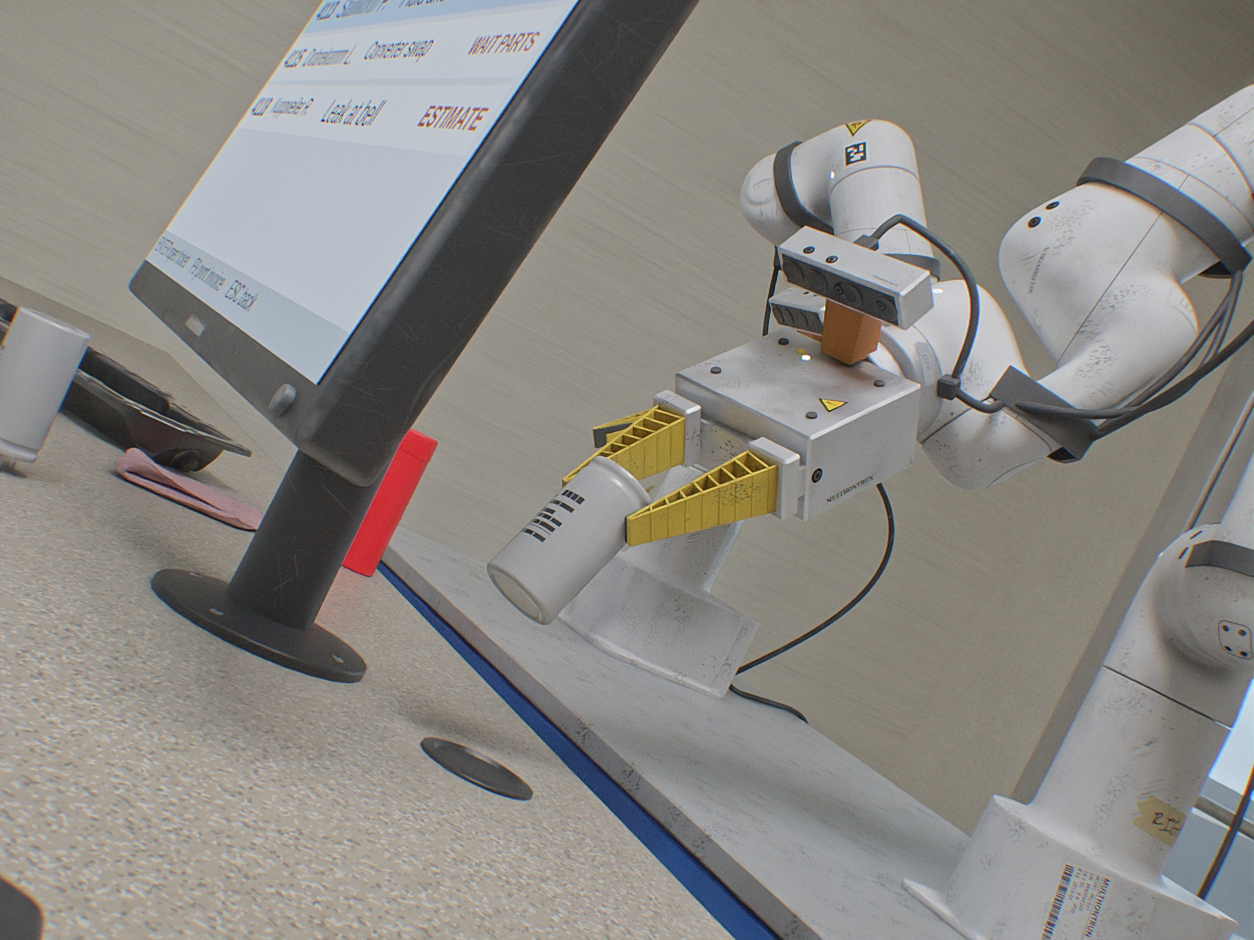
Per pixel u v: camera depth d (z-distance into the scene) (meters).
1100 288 0.918
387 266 0.598
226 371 0.707
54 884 0.431
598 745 0.982
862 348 0.896
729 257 2.584
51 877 0.434
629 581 1.385
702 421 0.881
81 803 0.496
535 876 0.654
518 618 1.308
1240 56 2.897
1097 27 2.765
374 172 0.689
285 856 0.537
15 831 0.452
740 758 1.159
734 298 2.603
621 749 0.971
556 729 1.036
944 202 2.719
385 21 0.841
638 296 2.536
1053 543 2.816
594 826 0.784
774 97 2.555
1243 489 0.833
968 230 2.750
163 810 0.524
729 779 1.051
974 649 2.873
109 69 2.163
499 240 0.591
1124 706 0.921
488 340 2.454
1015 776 2.667
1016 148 2.753
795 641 1.471
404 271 0.584
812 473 0.840
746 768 1.128
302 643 0.818
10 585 0.697
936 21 2.640
